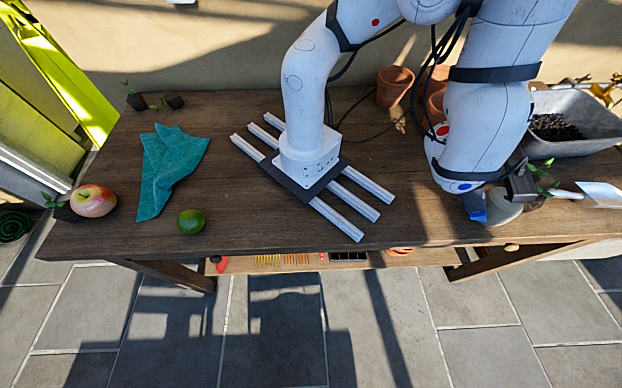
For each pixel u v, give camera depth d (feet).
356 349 3.523
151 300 3.919
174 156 1.989
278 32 2.151
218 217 1.715
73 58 2.288
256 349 3.532
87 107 4.715
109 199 1.647
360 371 3.375
